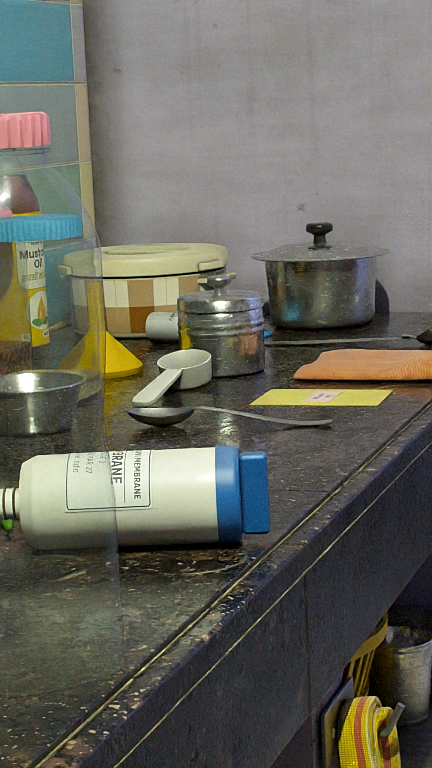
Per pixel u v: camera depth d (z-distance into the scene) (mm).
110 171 2130
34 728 715
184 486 974
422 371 1525
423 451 1334
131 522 977
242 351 1604
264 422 1374
